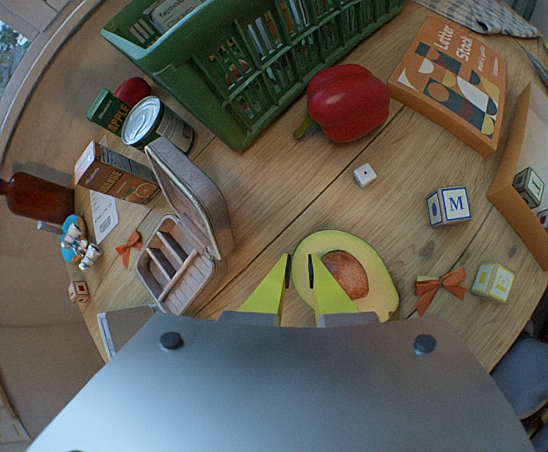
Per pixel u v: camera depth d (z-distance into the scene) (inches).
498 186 6.00
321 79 7.30
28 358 15.71
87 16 8.34
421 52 7.98
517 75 6.54
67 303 27.03
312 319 8.16
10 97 9.35
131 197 10.49
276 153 10.05
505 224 6.30
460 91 7.08
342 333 2.03
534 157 5.85
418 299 7.11
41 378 15.37
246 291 9.16
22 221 14.06
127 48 4.92
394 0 8.57
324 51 8.97
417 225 7.71
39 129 11.41
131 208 12.21
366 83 6.60
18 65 8.08
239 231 9.79
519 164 6.24
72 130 14.41
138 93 12.21
